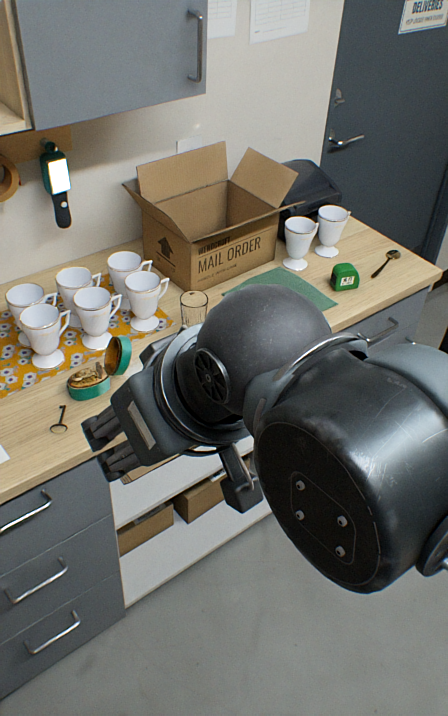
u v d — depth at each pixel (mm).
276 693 1779
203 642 1875
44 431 1294
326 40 1905
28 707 1720
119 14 1176
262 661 1843
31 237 1648
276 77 1864
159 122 1697
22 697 1738
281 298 366
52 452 1254
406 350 332
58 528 1393
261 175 1762
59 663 1810
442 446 286
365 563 290
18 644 1554
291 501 327
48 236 1678
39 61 1132
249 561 2081
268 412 315
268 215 1553
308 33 1847
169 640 1875
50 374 1418
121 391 475
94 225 1751
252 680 1802
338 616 1956
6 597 1414
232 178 1821
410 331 1969
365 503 272
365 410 290
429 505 280
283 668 1831
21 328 1453
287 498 329
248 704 1754
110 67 1222
